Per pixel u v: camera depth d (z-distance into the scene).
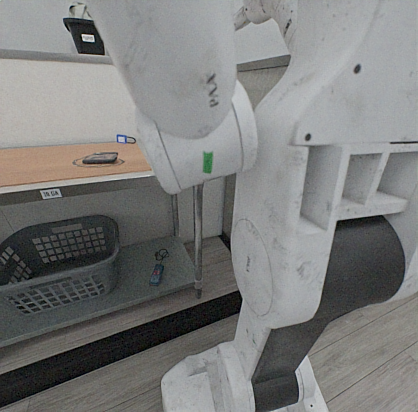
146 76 0.128
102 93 0.991
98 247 1.396
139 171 0.701
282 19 0.391
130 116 1.084
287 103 0.173
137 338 1.058
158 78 0.127
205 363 0.799
